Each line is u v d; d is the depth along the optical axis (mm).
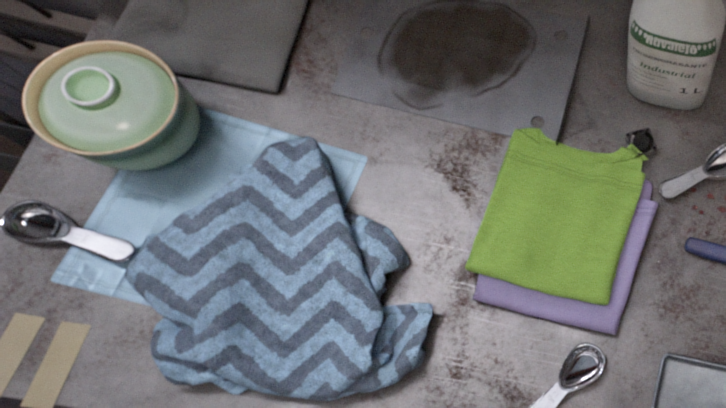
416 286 763
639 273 783
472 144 815
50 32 1215
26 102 714
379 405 725
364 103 820
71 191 769
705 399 743
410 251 773
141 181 776
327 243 725
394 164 801
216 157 789
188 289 690
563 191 786
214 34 816
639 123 837
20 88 1321
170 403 715
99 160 722
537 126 827
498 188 774
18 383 714
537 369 745
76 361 722
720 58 869
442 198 793
